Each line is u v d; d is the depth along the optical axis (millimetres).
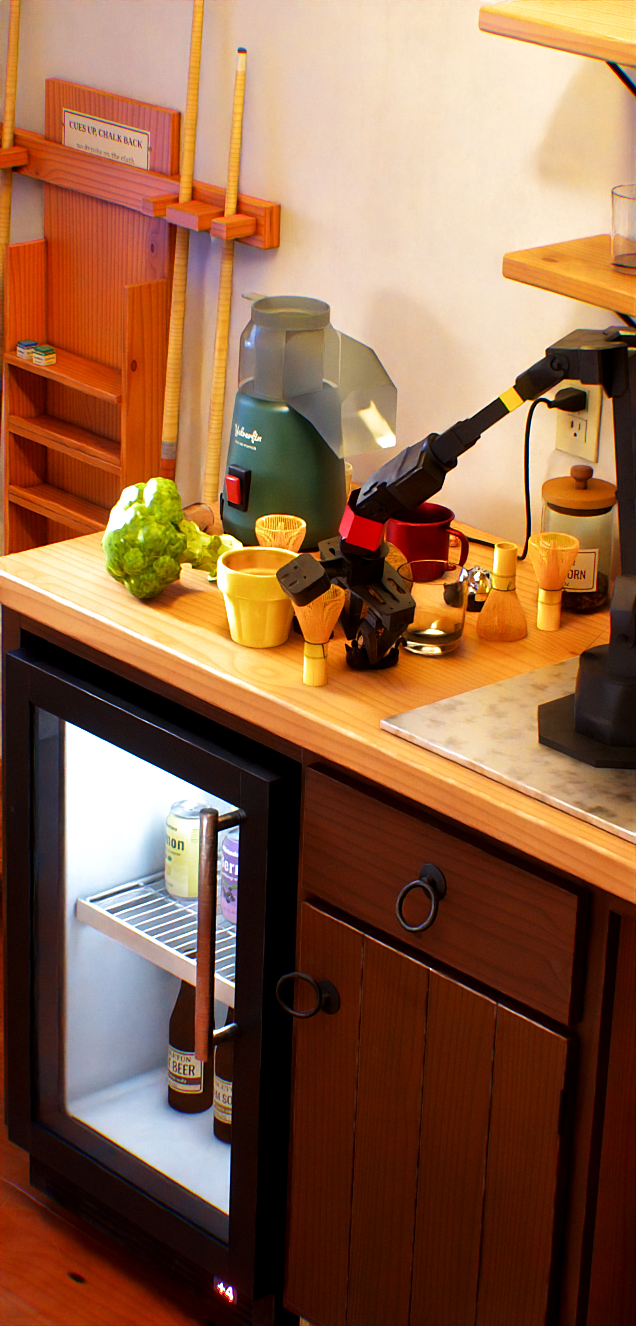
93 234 4557
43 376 4588
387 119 4070
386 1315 3689
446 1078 3506
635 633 3377
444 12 3947
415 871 3464
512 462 4044
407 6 3994
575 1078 3374
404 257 4106
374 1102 3613
